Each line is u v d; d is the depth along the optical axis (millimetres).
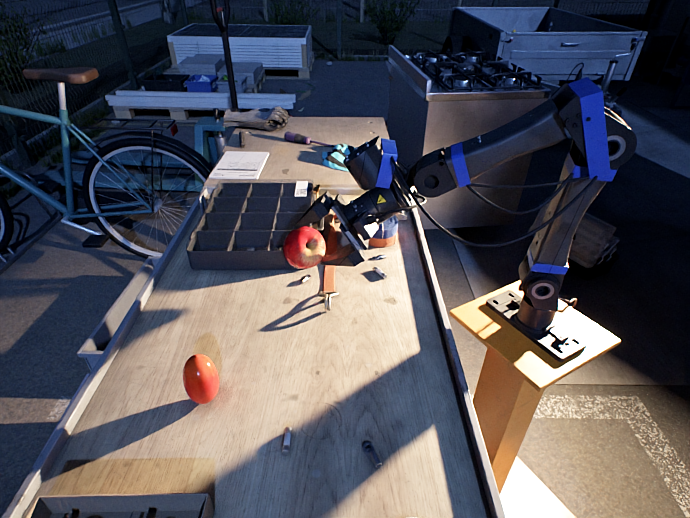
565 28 4953
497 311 890
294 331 798
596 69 3867
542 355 802
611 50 3780
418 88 2083
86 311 2018
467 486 570
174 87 4489
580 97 587
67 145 1958
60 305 2051
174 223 2675
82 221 2237
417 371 725
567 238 718
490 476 563
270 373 718
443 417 654
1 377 1708
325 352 757
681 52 5984
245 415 653
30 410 1588
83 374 1720
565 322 875
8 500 1334
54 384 1682
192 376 631
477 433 613
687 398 1662
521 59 3810
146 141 1945
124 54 4788
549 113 615
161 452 605
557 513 1302
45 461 577
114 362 735
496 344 823
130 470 584
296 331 798
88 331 1913
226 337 784
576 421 1572
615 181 3234
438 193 716
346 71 6137
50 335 1892
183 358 743
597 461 1451
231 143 1576
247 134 1655
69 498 518
